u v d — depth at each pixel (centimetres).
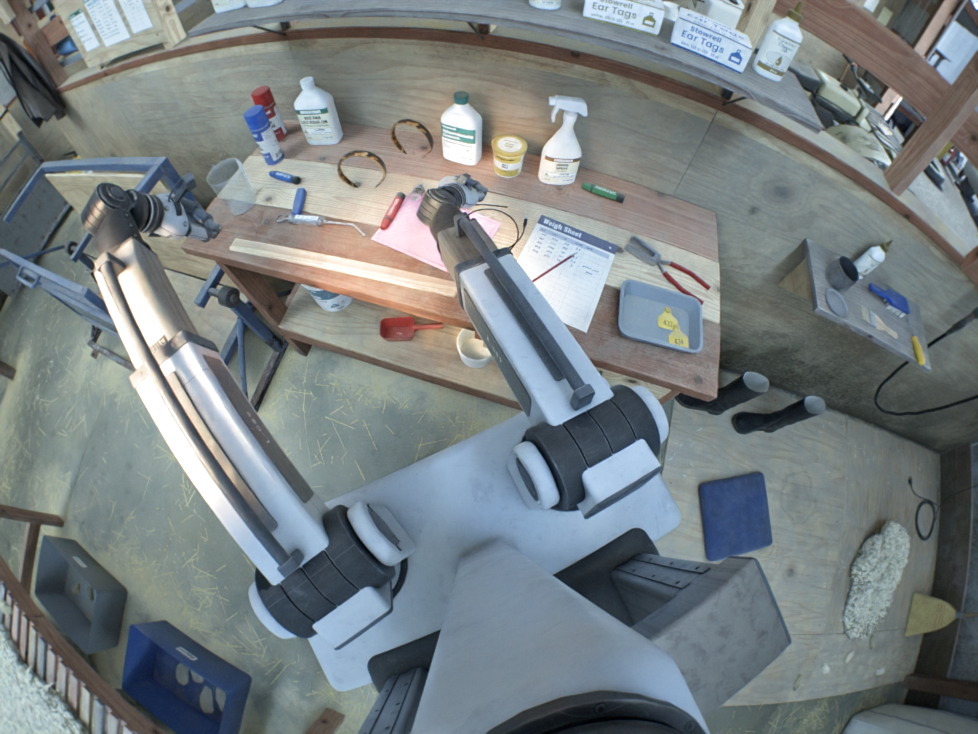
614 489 38.3
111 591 121.1
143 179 89.2
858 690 109.4
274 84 104.2
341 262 92.4
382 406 173.1
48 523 128.3
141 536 144.3
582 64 78.3
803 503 155.0
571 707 6.5
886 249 77.0
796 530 150.2
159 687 112.9
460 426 170.5
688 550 149.5
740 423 165.7
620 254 96.1
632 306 90.0
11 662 44.6
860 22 40.8
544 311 50.4
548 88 88.1
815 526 150.2
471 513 54.4
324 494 158.1
